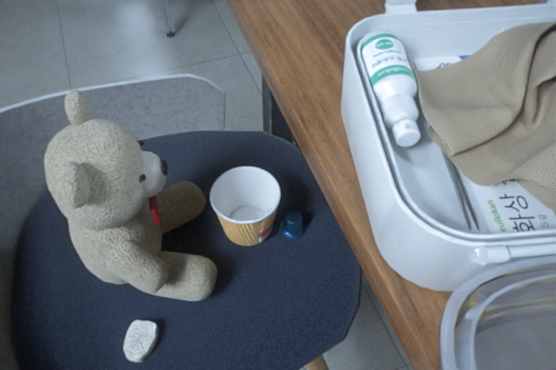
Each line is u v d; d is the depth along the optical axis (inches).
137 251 18.83
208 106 29.27
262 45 19.38
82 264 23.51
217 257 23.78
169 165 27.56
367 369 39.32
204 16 71.36
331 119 16.71
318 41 19.58
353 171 15.22
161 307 22.13
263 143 28.76
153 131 29.44
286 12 20.88
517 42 14.09
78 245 19.18
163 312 21.98
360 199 14.52
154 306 22.16
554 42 12.70
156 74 62.82
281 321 21.74
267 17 20.63
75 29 68.95
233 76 62.76
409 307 12.35
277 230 24.80
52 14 71.25
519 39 14.15
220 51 66.08
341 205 14.58
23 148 25.58
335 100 17.34
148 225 20.11
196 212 24.13
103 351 20.86
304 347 21.04
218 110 29.55
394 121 13.13
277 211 25.57
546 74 12.22
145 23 70.06
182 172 27.24
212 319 21.78
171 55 65.39
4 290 22.64
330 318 21.87
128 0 73.87
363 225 13.92
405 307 12.35
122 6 72.81
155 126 29.32
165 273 19.53
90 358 20.67
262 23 20.34
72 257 23.75
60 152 16.14
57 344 21.06
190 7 72.83
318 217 25.35
